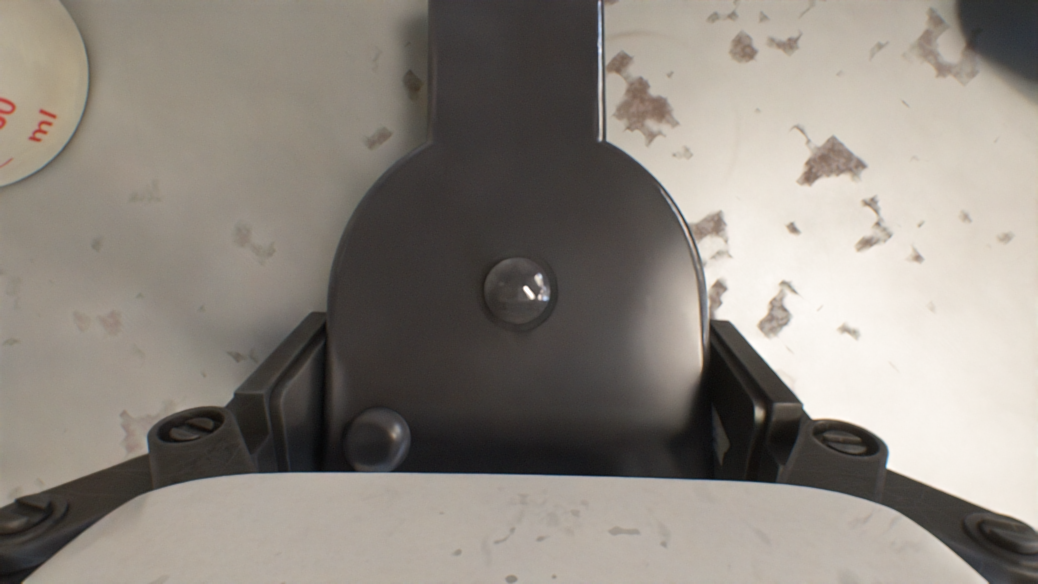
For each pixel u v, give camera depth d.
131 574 0.054
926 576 0.056
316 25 0.149
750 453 0.100
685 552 0.056
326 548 0.056
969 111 0.147
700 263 0.119
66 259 0.148
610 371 0.116
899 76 0.148
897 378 0.146
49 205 0.148
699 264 0.118
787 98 0.148
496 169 0.120
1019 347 0.146
